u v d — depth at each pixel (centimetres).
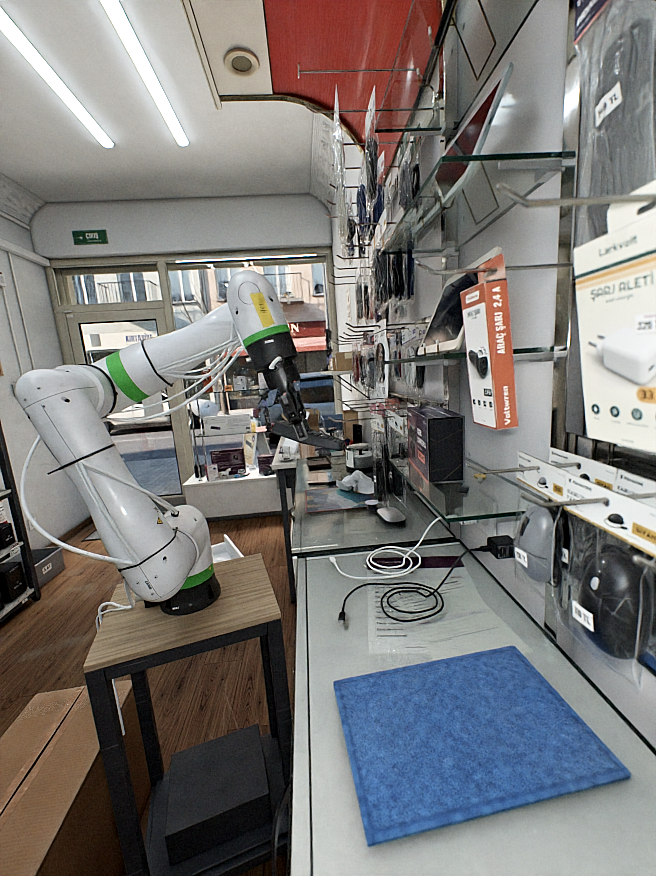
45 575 281.1
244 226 358.0
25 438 316.7
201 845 102.8
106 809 106.7
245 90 141.0
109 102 225.8
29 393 68.0
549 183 55.1
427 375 115.4
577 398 51.1
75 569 299.2
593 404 31.4
